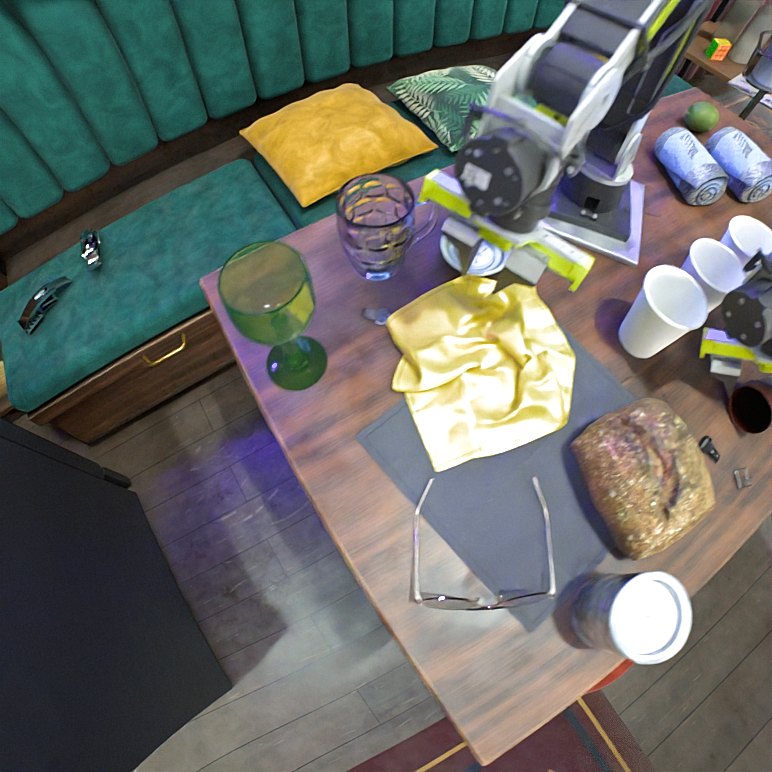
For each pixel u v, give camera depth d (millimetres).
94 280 965
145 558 996
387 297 589
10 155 853
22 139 856
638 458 411
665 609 345
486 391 529
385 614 432
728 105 2071
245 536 1165
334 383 540
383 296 590
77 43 764
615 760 892
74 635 581
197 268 969
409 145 1043
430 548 461
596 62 272
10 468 657
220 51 957
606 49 274
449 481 489
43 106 818
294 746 925
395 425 517
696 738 911
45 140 876
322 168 990
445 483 489
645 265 616
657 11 256
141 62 868
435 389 533
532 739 922
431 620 429
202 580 1110
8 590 513
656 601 349
